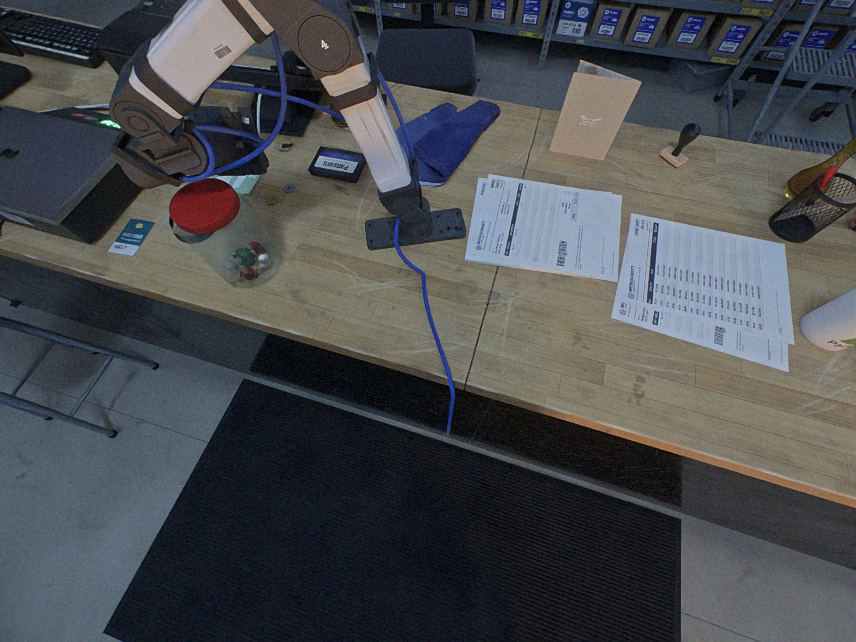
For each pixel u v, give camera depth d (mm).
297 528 1371
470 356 640
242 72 796
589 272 699
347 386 1204
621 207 774
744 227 745
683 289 686
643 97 2381
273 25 382
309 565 1321
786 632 1228
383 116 511
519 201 777
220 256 742
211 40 405
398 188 611
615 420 589
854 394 600
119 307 1181
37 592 1316
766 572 1296
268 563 1326
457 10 2411
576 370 625
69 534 1389
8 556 1365
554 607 1256
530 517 1370
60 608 1295
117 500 1434
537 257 716
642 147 848
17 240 768
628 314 667
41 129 768
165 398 1600
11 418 1579
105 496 1441
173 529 1380
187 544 1358
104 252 751
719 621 1241
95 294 1117
